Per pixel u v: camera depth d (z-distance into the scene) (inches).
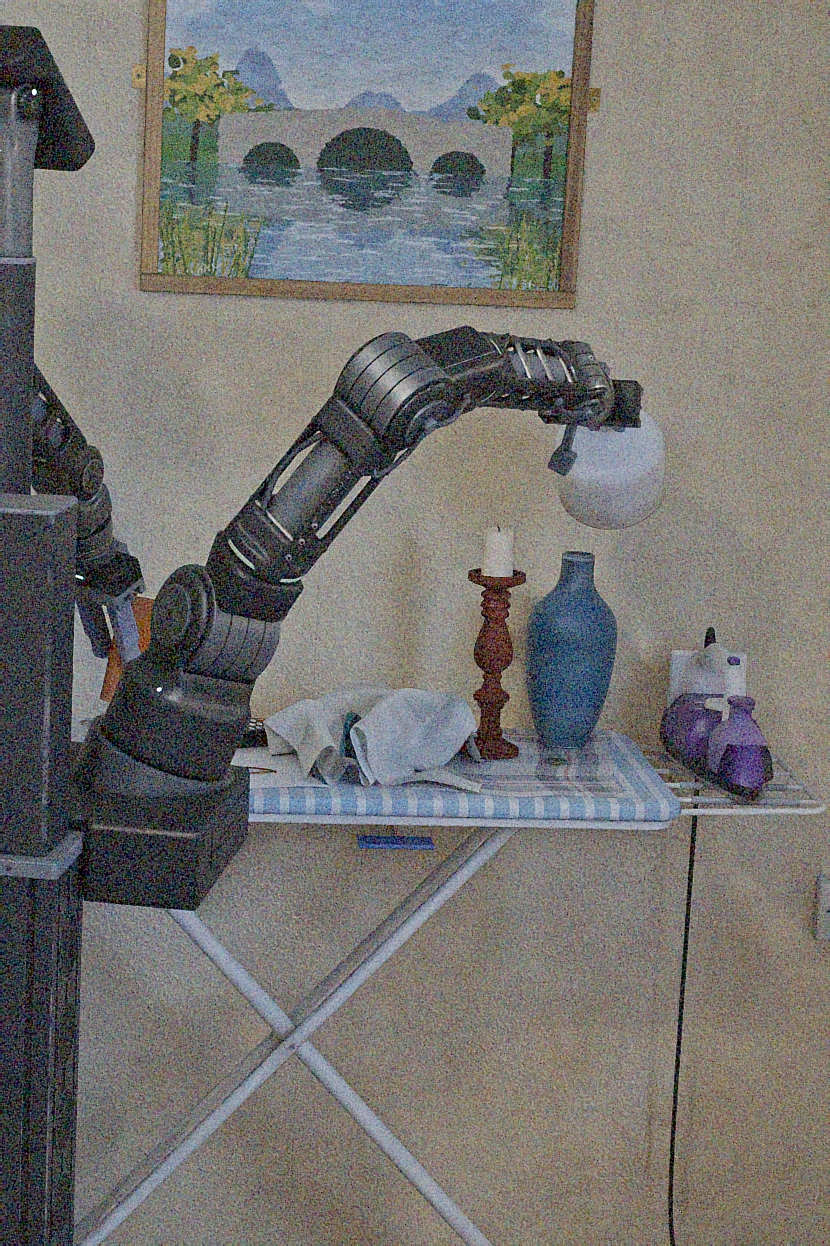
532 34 132.87
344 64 132.18
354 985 130.03
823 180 136.31
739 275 136.85
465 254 134.78
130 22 130.94
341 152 133.05
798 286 137.31
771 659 141.32
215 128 132.14
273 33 131.49
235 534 103.78
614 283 136.23
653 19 133.68
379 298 134.38
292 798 122.02
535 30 132.85
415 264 134.61
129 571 119.15
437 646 139.19
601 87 134.10
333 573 137.78
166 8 130.69
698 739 131.42
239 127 132.25
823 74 135.18
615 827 124.23
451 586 138.60
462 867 129.57
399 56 132.39
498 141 133.79
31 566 96.39
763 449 138.90
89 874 101.52
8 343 100.99
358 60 132.21
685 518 139.21
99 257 133.14
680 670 135.76
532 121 133.76
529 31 132.82
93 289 133.43
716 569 139.96
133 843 101.03
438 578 138.44
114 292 133.58
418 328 135.62
